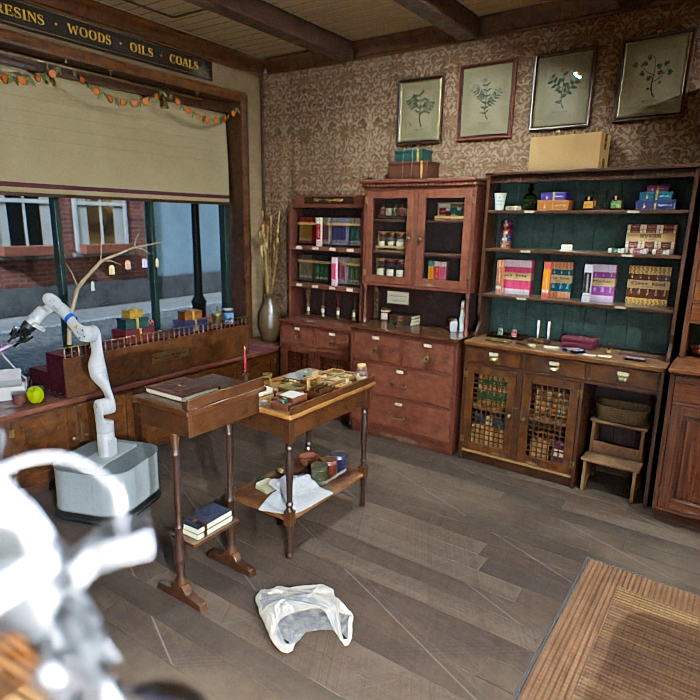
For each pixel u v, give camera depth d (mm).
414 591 2654
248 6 3533
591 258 3752
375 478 3784
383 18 3901
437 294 4413
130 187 4348
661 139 3441
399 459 4087
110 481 509
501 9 3720
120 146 4243
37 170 3794
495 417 3921
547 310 3964
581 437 3700
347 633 2355
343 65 4575
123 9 3853
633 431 3786
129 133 4291
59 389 3597
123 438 3914
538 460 3794
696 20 3263
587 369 3517
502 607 2562
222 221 5200
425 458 4112
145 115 4386
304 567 2818
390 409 4368
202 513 2650
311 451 3596
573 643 2354
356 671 2190
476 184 3820
